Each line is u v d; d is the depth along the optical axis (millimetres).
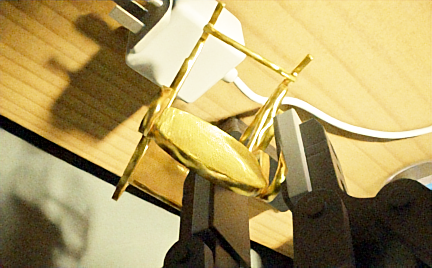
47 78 230
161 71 194
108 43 217
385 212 88
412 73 245
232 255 121
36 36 210
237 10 210
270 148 274
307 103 254
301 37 223
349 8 212
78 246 260
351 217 98
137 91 241
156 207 330
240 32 201
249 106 255
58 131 258
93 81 234
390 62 238
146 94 243
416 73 245
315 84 247
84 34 212
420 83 251
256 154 151
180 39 183
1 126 264
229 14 204
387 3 211
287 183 110
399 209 86
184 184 139
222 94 247
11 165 255
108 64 227
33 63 222
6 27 204
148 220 317
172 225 332
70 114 249
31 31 208
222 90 245
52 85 233
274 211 334
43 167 273
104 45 218
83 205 280
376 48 231
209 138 133
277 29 219
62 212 265
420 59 238
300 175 110
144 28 187
